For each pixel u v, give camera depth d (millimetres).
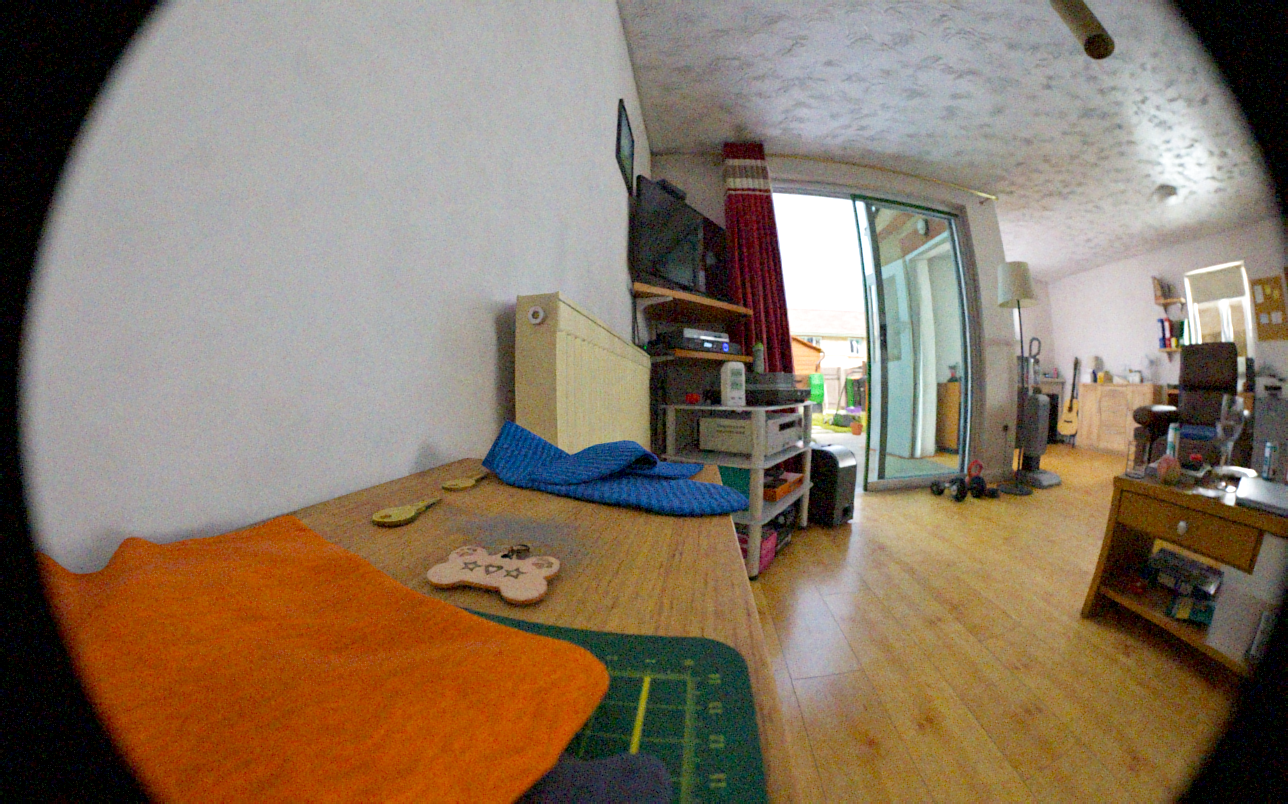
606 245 1047
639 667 78
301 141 124
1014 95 863
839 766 414
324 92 123
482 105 333
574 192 727
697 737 55
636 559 149
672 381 2153
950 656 625
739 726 57
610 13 830
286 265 144
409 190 254
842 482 1650
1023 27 442
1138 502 397
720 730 56
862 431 5482
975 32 628
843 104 1439
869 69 1124
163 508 57
